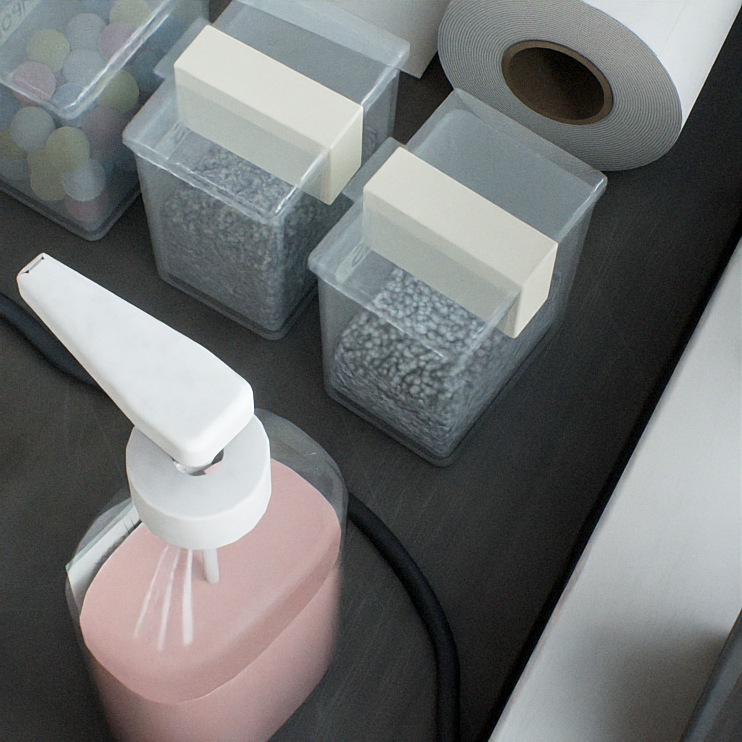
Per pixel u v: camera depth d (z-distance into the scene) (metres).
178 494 0.451
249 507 0.455
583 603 0.551
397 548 0.599
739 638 0.440
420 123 0.680
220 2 0.703
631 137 0.644
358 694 0.584
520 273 0.557
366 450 0.621
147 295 0.646
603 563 0.556
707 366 0.587
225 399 0.430
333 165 0.585
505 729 0.533
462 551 0.606
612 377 0.635
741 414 0.579
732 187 0.671
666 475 0.570
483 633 0.594
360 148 0.599
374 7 0.702
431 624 0.589
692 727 0.473
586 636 0.546
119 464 0.617
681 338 0.643
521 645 0.592
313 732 0.578
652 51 0.605
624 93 0.627
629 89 0.625
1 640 0.589
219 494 0.452
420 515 0.611
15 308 0.634
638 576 0.555
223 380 0.432
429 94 0.686
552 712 0.536
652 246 0.659
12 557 0.602
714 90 0.689
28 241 0.655
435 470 0.619
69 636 0.590
